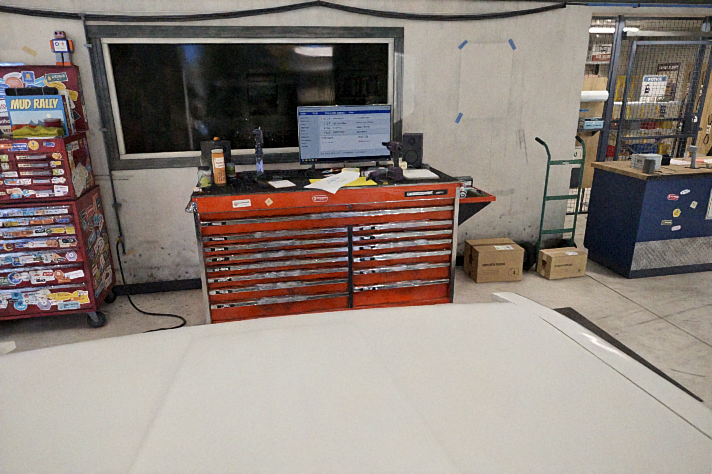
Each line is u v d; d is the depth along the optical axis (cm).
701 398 271.3
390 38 392.9
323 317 137.8
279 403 96.3
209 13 361.2
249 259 320.7
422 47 398.9
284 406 95.3
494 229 464.8
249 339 122.6
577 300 392.5
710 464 80.3
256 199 305.2
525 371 108.4
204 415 92.2
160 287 418.4
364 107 363.5
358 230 326.0
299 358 112.4
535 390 101.0
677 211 415.8
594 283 424.3
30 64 349.2
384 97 762.1
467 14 397.7
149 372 111.0
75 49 351.7
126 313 382.0
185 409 94.3
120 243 400.7
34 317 377.7
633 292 405.5
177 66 691.8
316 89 738.5
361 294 344.9
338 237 325.6
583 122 558.2
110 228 395.4
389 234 331.4
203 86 706.5
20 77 347.9
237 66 706.9
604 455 82.1
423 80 407.4
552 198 432.8
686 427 89.6
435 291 356.0
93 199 360.1
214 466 78.9
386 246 333.8
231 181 338.0
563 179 462.4
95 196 365.0
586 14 417.0
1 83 346.6
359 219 327.0
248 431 87.2
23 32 342.4
